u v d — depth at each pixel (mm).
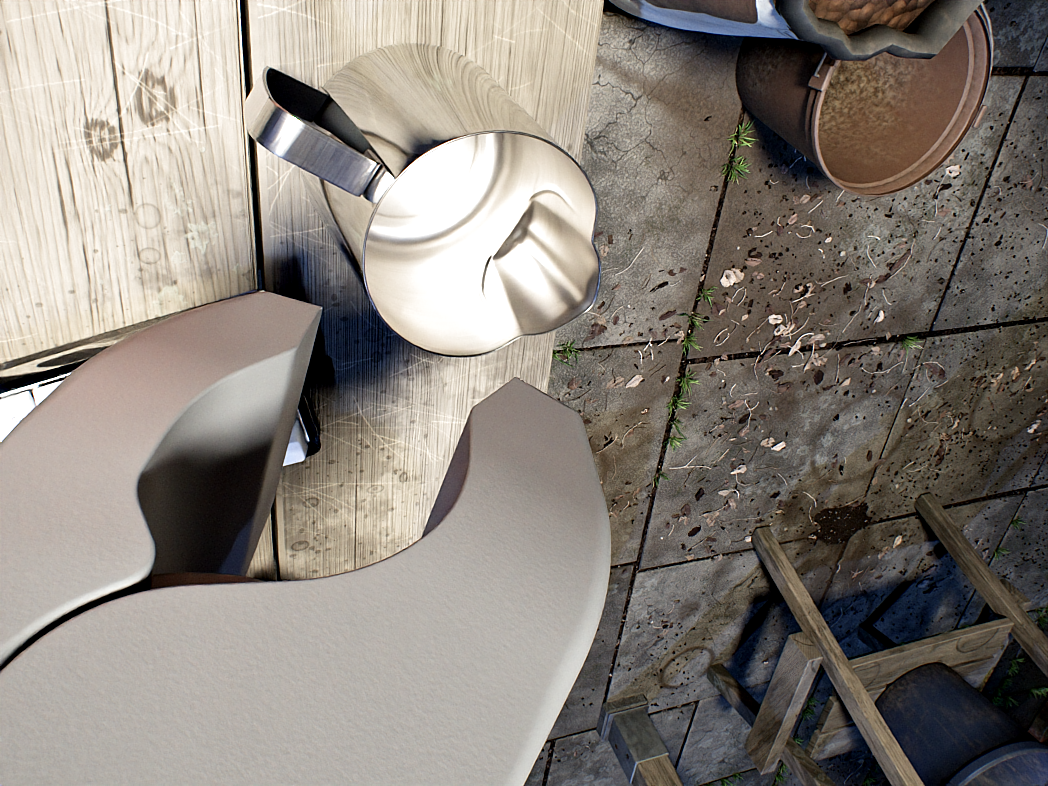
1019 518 2257
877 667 1697
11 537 87
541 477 126
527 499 119
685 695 2142
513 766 82
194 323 135
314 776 75
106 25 291
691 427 1650
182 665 80
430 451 435
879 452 1890
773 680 1749
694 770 2365
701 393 1612
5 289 324
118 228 327
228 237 343
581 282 287
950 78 1166
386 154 246
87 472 97
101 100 302
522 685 90
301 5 308
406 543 462
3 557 84
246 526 157
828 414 1765
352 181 241
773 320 1573
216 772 73
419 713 84
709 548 1863
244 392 129
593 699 2012
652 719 2148
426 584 98
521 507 116
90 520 91
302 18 310
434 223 368
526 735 85
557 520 117
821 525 1955
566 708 1994
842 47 755
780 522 1900
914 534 2114
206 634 84
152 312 348
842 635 2250
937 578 2272
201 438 123
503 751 83
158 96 308
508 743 84
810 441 1790
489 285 316
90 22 289
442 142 234
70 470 96
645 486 1692
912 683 1724
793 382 1680
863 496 1957
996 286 1737
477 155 359
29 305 330
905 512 2053
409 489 443
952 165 1525
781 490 1842
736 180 1385
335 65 323
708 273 1468
